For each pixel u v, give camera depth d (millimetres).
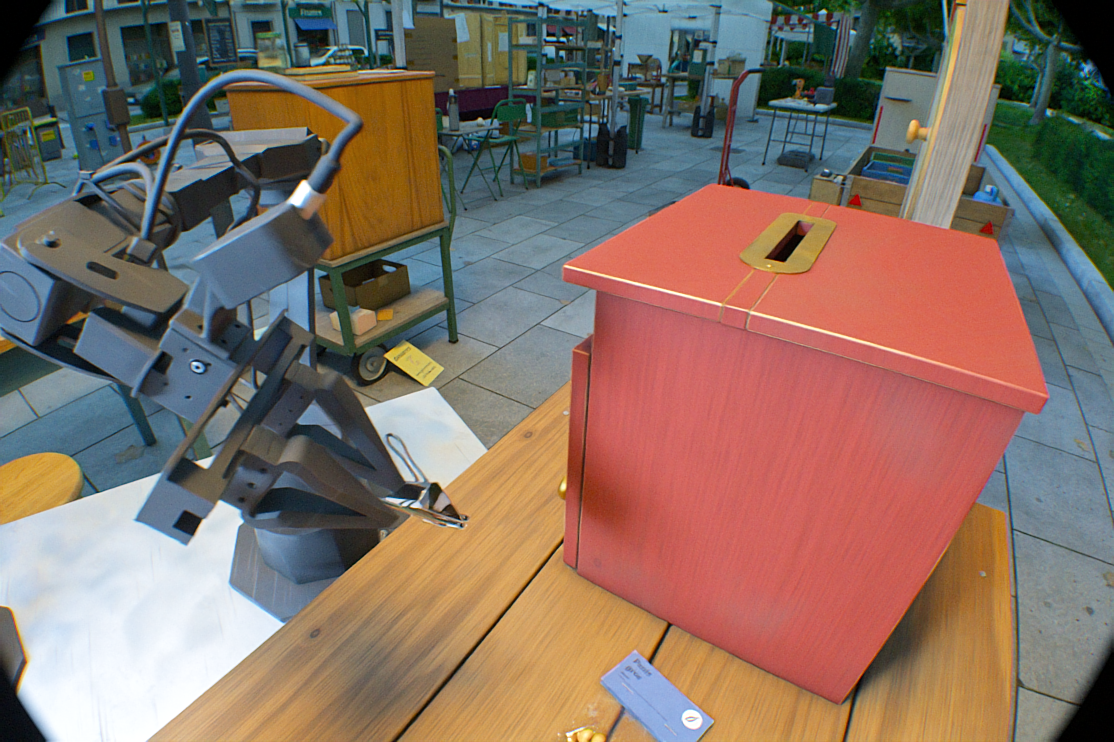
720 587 401
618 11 5086
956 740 355
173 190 309
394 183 1907
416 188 2002
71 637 483
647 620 457
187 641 498
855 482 303
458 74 5833
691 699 397
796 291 312
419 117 1904
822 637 367
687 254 362
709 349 318
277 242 207
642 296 320
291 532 524
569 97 5439
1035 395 225
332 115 1611
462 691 401
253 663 409
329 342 2012
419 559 507
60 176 6181
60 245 217
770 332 287
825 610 355
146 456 1750
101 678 452
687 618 438
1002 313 297
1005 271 361
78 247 225
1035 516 1565
